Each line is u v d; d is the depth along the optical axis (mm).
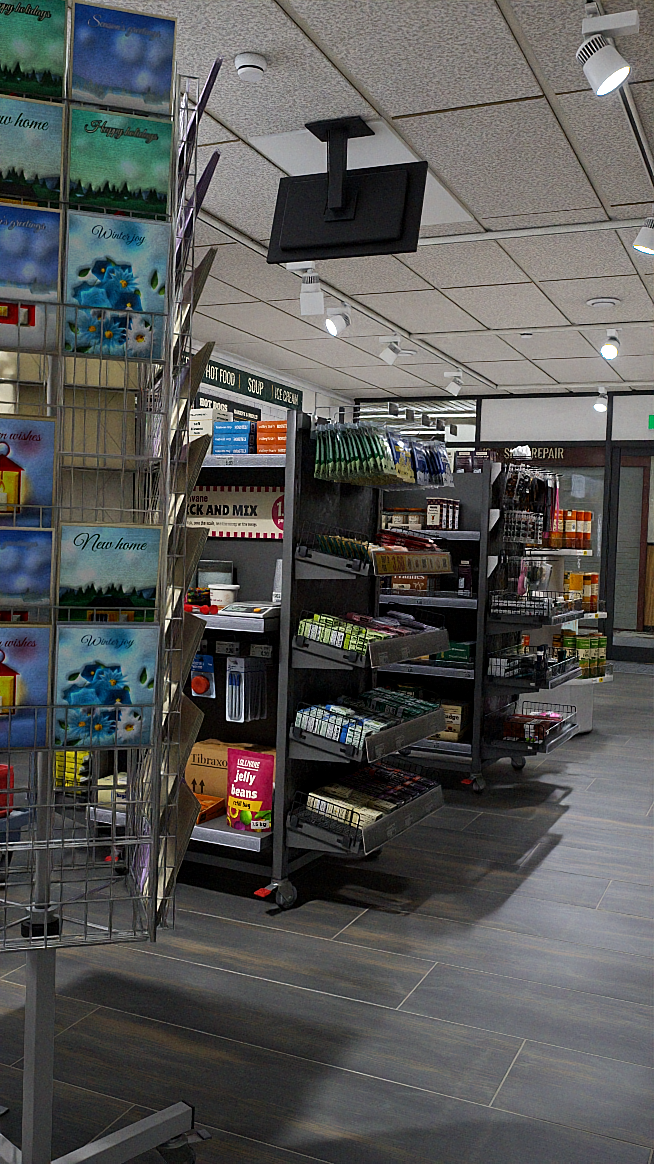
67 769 3354
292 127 3879
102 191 1331
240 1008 2357
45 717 1349
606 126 3772
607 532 10069
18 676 1318
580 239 5157
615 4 2927
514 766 4986
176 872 1451
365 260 5670
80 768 3322
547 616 4293
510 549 4413
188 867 3350
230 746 3264
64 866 1692
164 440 1374
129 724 1386
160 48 1327
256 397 9061
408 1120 1922
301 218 3955
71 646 1323
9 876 3203
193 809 1453
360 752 2847
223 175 4416
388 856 3541
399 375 9499
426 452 3302
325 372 9476
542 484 4699
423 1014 2358
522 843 3751
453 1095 2015
